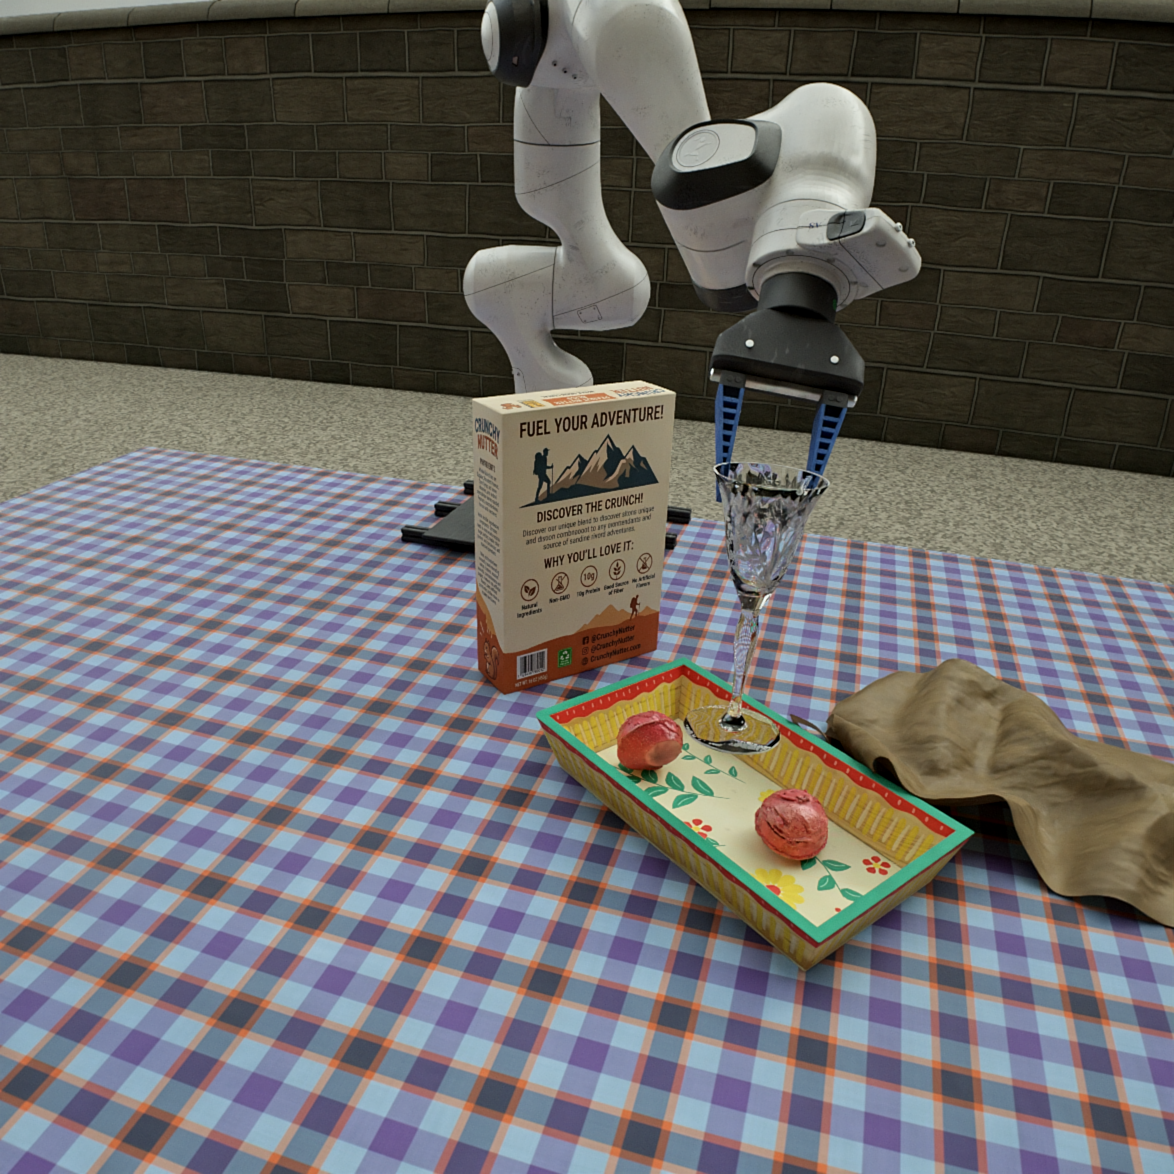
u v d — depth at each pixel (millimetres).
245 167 5143
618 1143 519
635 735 816
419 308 5193
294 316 5440
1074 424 4446
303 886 699
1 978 602
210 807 780
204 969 621
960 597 1228
